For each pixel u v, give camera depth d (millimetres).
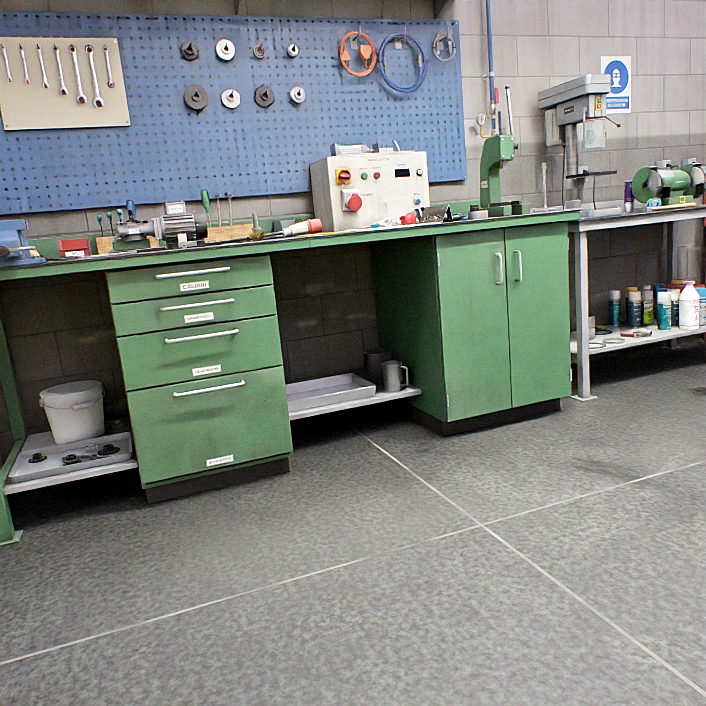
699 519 1798
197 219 2333
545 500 2005
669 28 3544
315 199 2891
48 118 2497
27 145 2500
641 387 3095
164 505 2245
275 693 1279
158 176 2690
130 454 2208
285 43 2790
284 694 1274
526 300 2631
